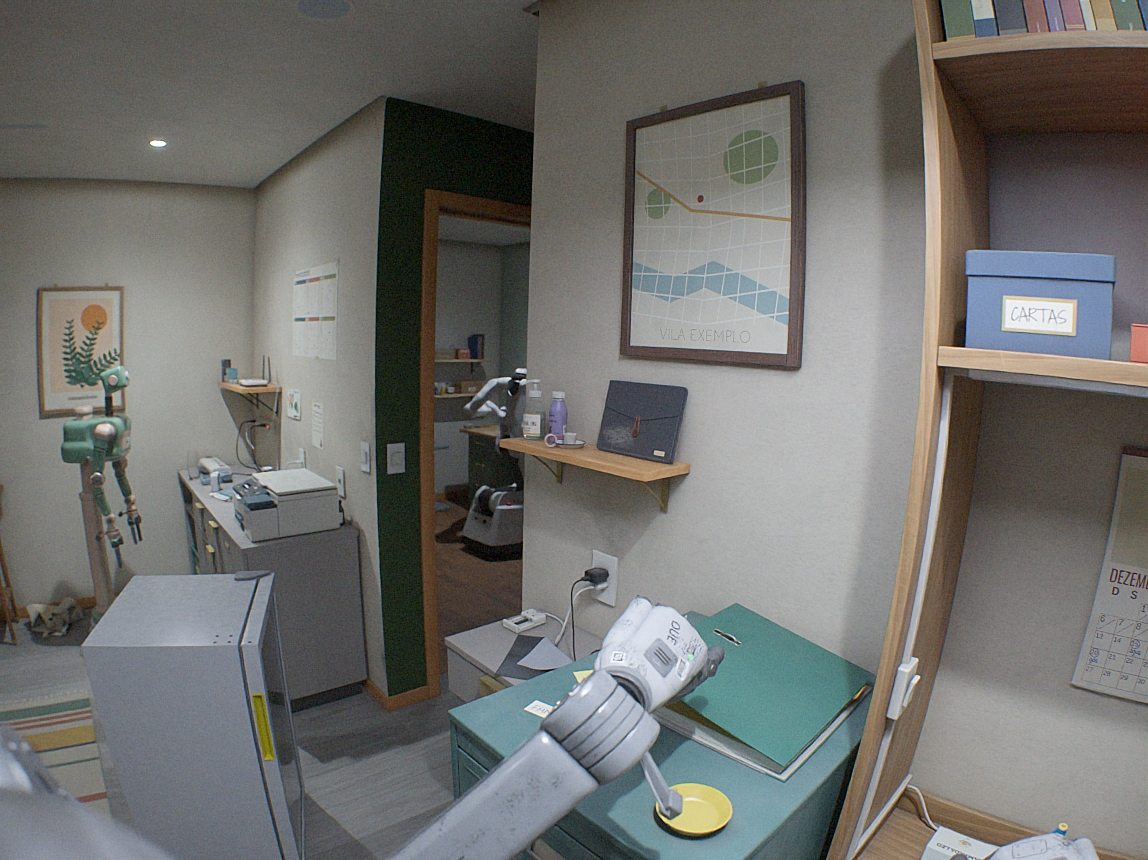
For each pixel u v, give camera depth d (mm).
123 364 3077
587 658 1052
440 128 2322
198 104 2002
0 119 1690
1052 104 601
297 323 2932
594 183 1398
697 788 686
